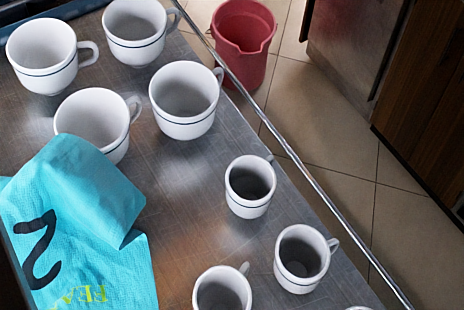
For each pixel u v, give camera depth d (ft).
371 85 7.676
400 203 7.622
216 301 1.840
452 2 5.835
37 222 1.750
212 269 1.738
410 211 7.558
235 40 8.919
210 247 1.982
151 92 2.096
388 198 7.655
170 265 1.930
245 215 1.964
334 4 7.713
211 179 2.152
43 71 2.122
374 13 7.061
